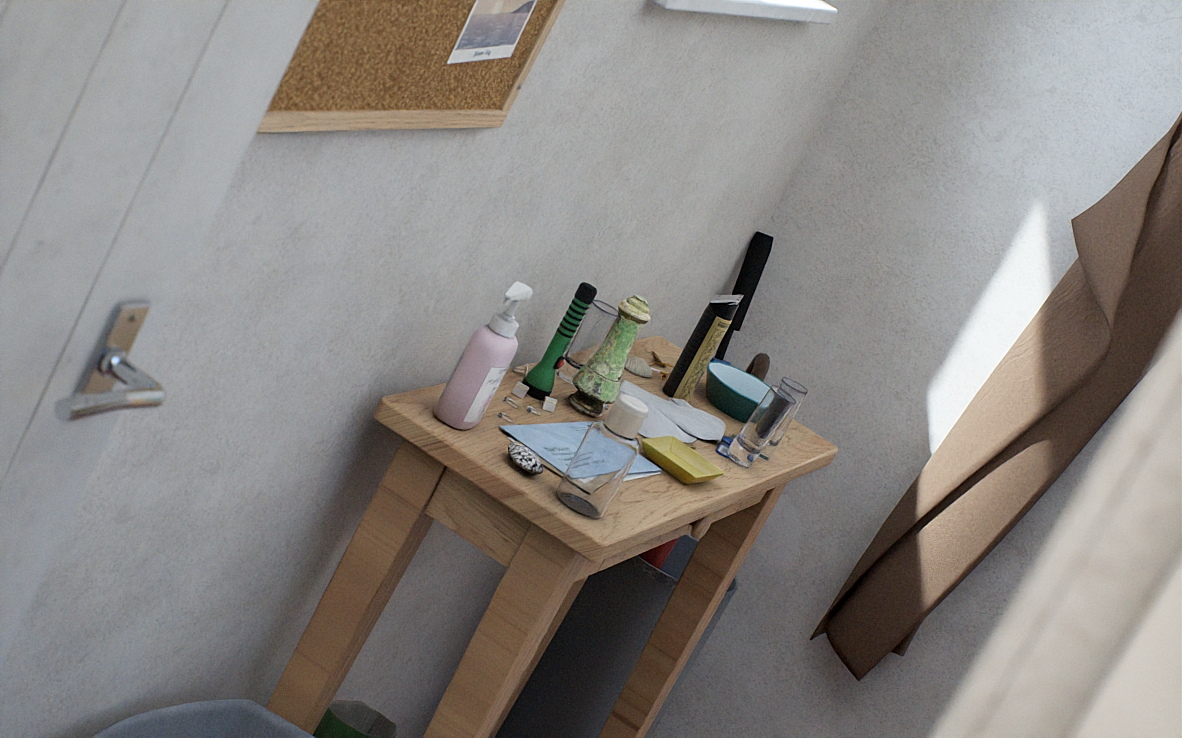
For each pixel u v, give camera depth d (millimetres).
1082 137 3955
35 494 2073
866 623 4040
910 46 4038
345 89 2555
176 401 2643
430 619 3767
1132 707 865
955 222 4038
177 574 2887
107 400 1954
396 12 2558
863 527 4133
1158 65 3904
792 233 4133
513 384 3337
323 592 3321
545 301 3442
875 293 4093
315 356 2887
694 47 3397
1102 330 3884
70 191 1878
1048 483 3961
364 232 2817
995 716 914
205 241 2505
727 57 3533
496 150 3011
